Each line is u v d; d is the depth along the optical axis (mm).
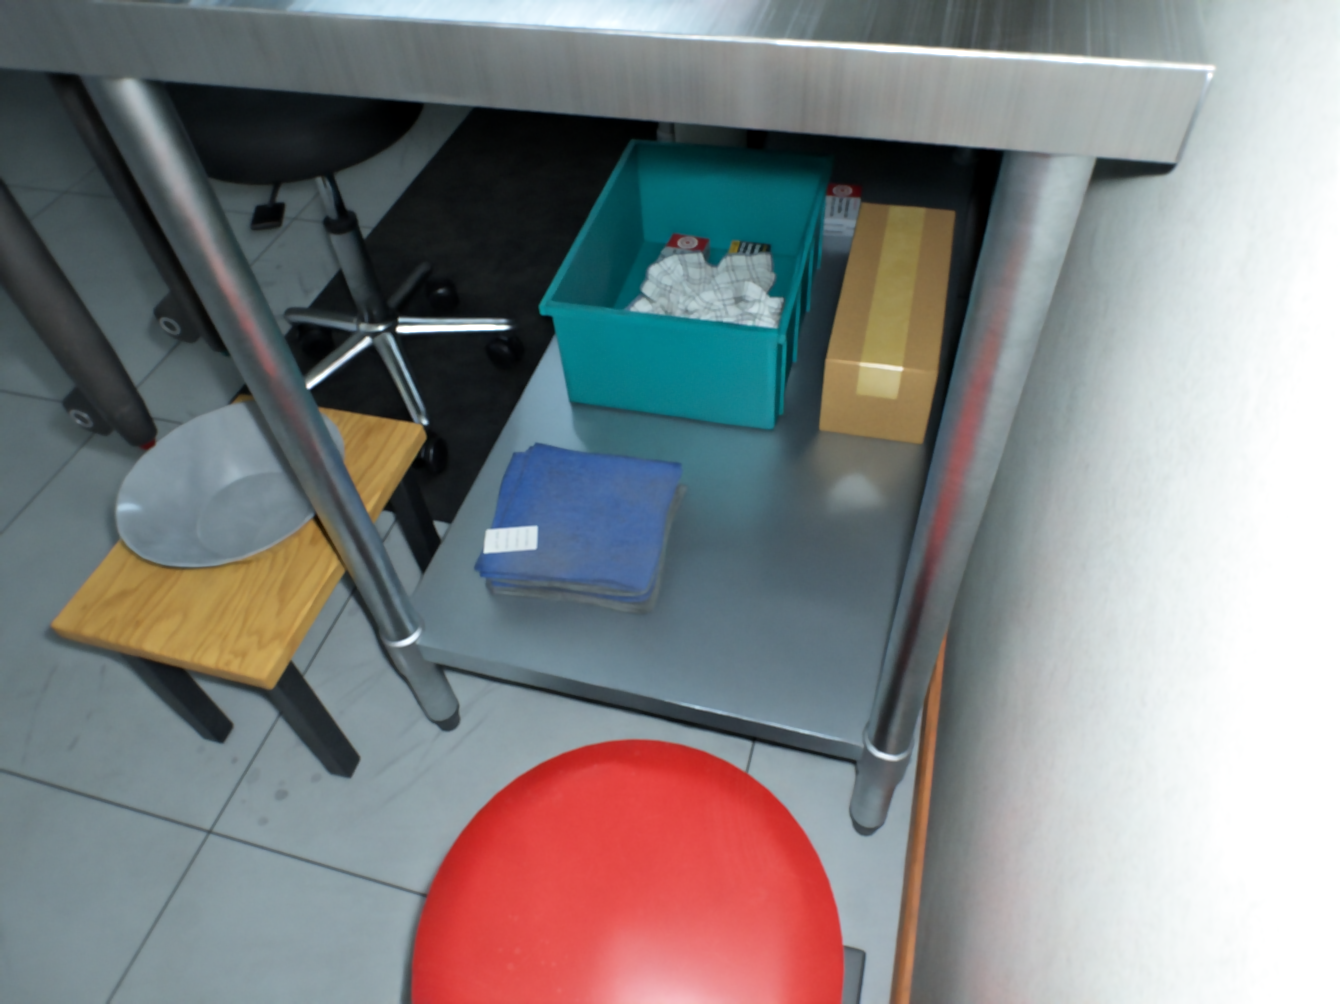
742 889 651
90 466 1535
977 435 550
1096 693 423
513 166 2072
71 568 1394
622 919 637
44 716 1229
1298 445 261
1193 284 385
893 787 949
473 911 654
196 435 1044
